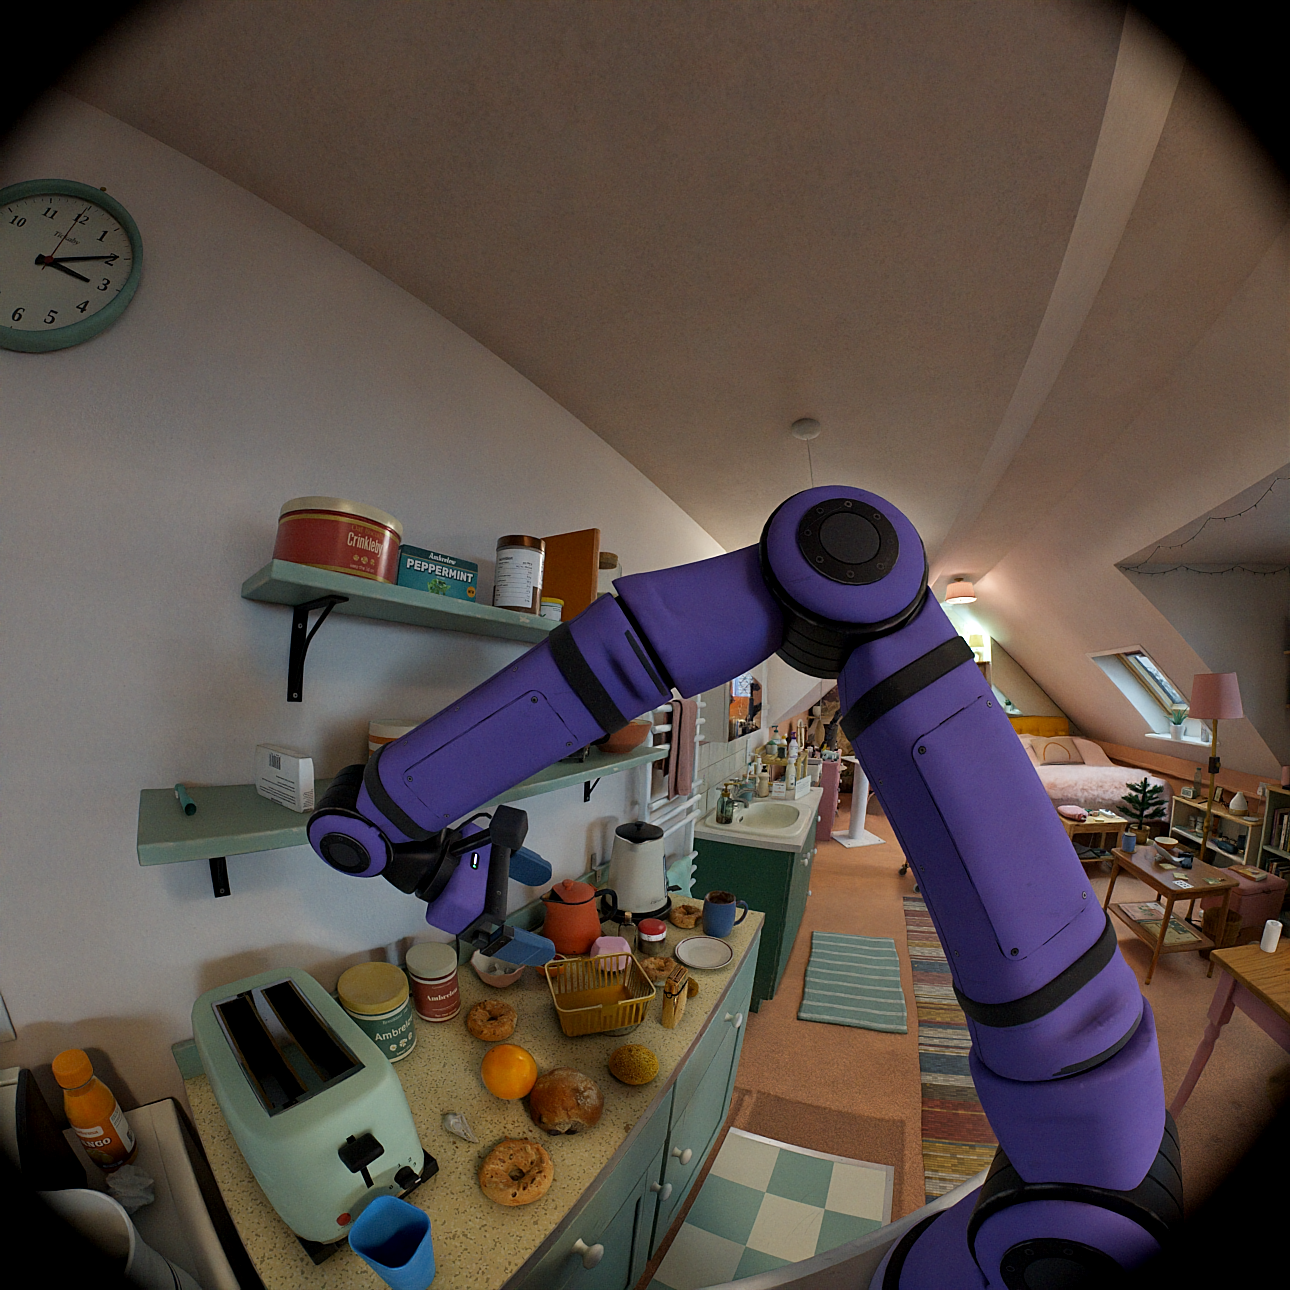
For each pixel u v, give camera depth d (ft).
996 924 0.448
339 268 1.555
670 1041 1.685
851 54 0.623
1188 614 4.093
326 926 1.574
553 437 3.306
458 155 1.157
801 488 4.697
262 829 1.003
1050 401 3.318
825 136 1.005
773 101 0.899
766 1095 3.153
